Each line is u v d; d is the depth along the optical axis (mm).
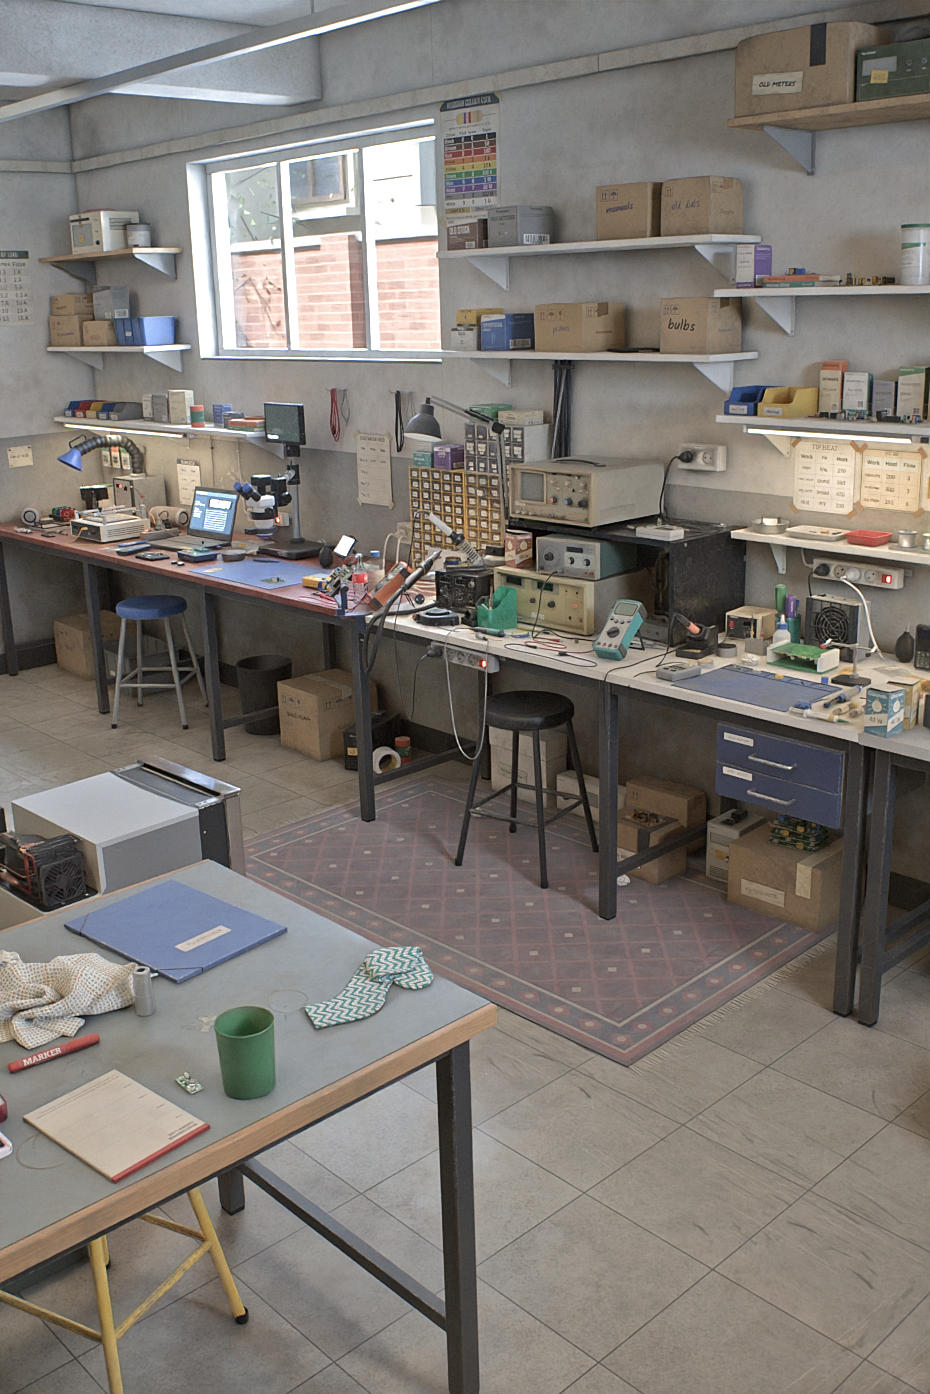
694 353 3807
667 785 4440
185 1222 2670
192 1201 2295
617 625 3812
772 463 3942
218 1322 2398
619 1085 3104
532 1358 2297
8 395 6529
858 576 3753
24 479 6672
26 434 6633
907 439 3383
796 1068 3147
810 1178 2749
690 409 4118
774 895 3876
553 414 4506
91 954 2157
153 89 4673
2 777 5285
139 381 6493
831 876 3790
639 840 4153
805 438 3841
